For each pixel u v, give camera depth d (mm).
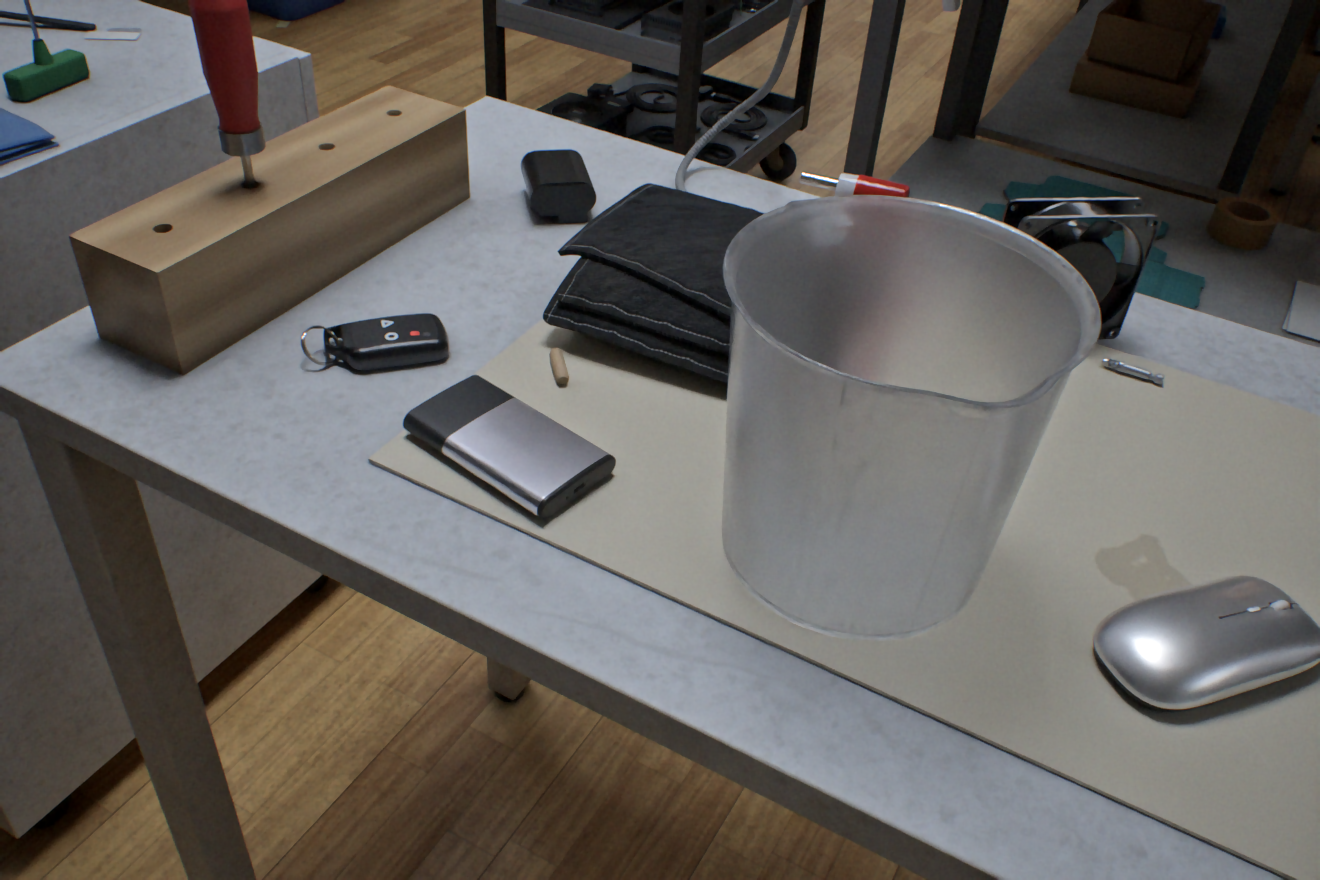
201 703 891
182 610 1302
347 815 1318
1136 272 737
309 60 1175
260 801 1325
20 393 650
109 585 762
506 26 2134
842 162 2751
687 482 624
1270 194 2771
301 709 1427
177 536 1251
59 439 655
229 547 1335
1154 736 512
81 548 752
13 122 973
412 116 806
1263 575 597
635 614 551
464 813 1330
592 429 654
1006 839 469
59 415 639
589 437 649
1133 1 2765
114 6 1228
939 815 476
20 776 1174
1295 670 532
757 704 514
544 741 1414
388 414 657
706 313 689
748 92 2623
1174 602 544
